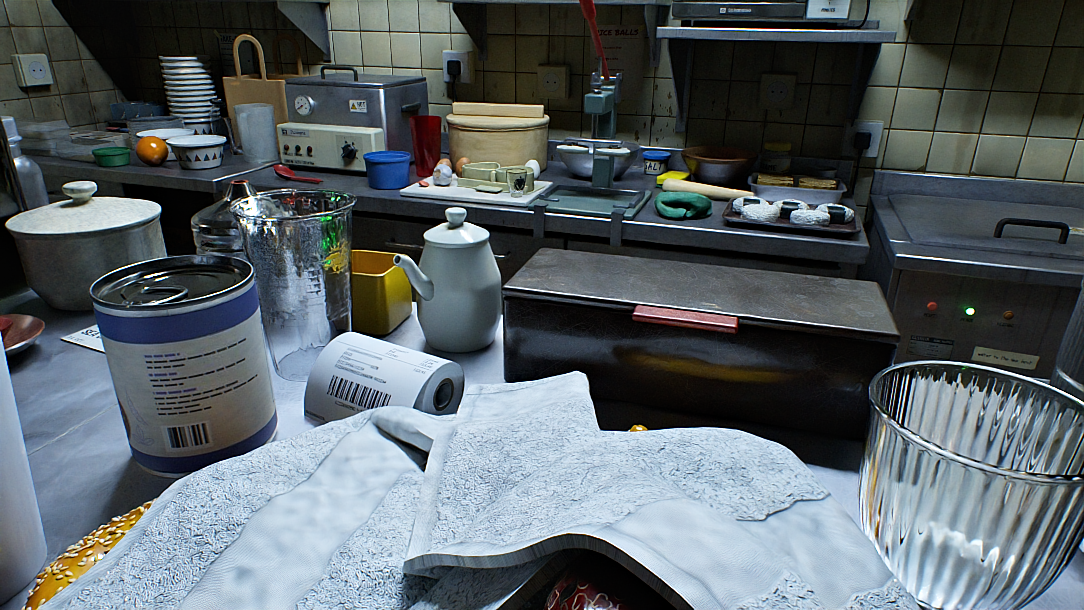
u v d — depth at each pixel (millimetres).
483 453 316
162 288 355
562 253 495
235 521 274
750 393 411
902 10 1623
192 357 338
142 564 265
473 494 300
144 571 262
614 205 1475
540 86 1927
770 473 284
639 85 1871
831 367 391
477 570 235
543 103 1978
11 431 278
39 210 557
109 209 561
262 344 377
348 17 2071
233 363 354
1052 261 1281
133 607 248
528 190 1571
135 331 327
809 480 288
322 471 321
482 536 231
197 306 332
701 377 416
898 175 1725
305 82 1795
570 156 1743
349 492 315
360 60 2111
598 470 249
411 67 2066
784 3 1404
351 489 317
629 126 1924
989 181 1667
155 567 262
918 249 1339
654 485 231
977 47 1603
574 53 1899
